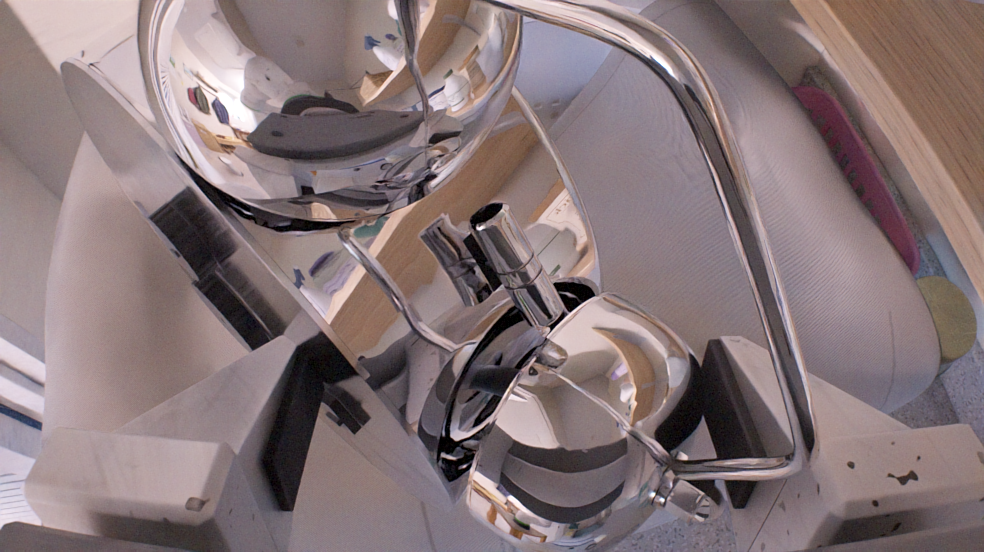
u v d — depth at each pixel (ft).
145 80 0.198
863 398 0.959
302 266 0.240
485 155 0.282
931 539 0.172
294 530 0.901
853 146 1.835
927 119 0.766
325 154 0.191
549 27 1.492
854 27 0.853
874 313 1.010
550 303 0.267
